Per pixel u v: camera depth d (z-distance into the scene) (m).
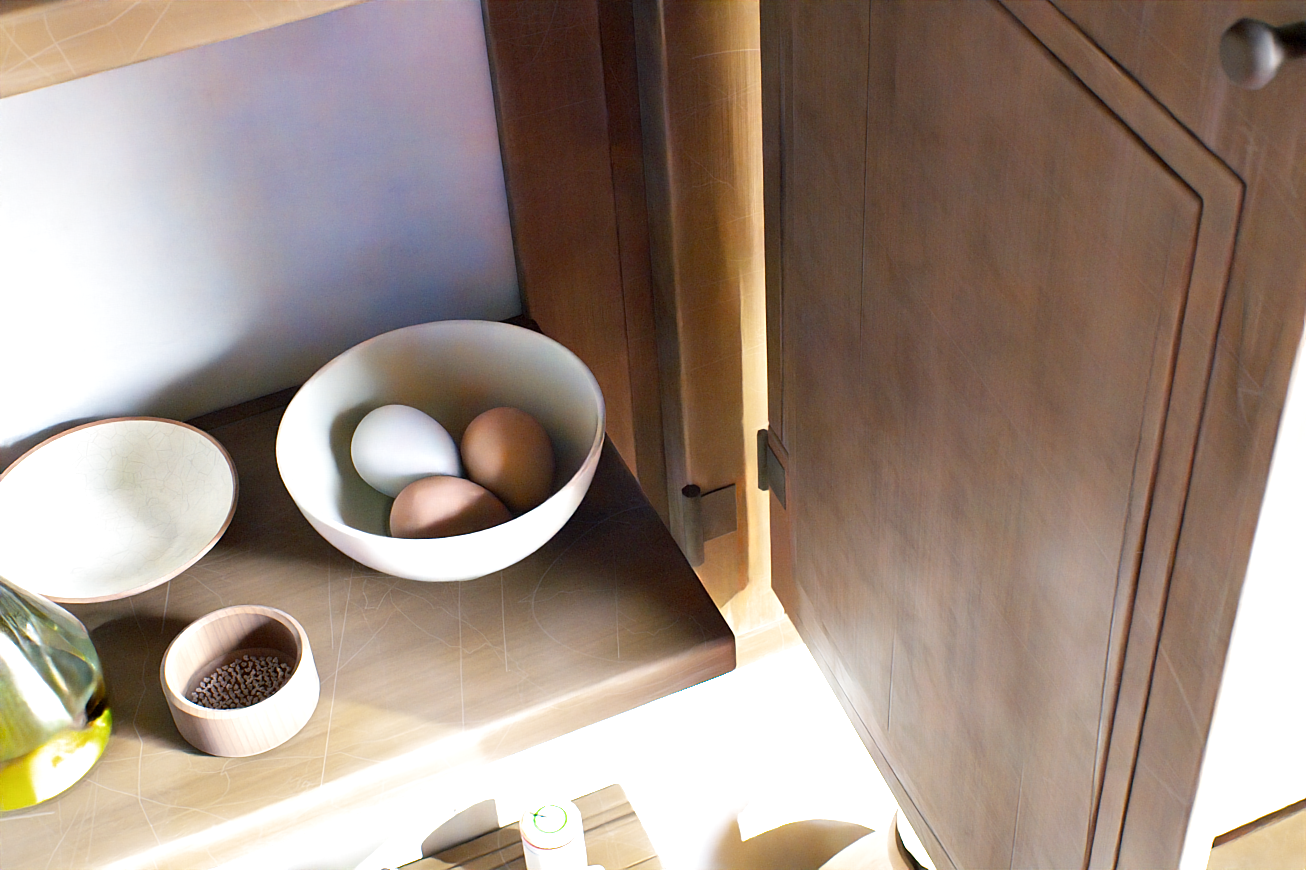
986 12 0.666
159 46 0.565
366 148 0.929
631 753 1.324
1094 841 0.793
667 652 0.851
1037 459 0.732
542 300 1.022
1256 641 0.644
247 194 0.918
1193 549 0.644
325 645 0.866
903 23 0.735
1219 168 0.558
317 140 0.915
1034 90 0.648
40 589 0.869
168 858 0.793
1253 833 1.754
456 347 0.928
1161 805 0.726
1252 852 1.739
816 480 1.007
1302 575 1.544
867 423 0.905
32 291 0.904
